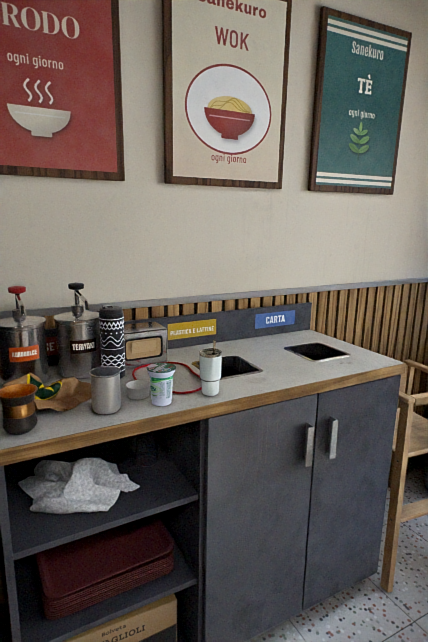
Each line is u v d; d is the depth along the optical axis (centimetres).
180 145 145.0
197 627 133.0
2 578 151.7
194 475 123.6
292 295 184.3
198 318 162.7
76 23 123.3
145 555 127.4
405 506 176.2
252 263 171.9
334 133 173.8
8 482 126.3
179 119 142.9
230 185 157.0
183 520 134.7
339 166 178.6
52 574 120.4
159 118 142.5
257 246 171.3
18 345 119.0
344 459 144.8
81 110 128.6
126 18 131.5
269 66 154.1
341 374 137.2
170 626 133.5
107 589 119.5
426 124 200.6
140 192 144.7
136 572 123.0
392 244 207.3
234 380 130.6
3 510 96.3
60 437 96.1
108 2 125.9
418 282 221.4
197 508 124.0
